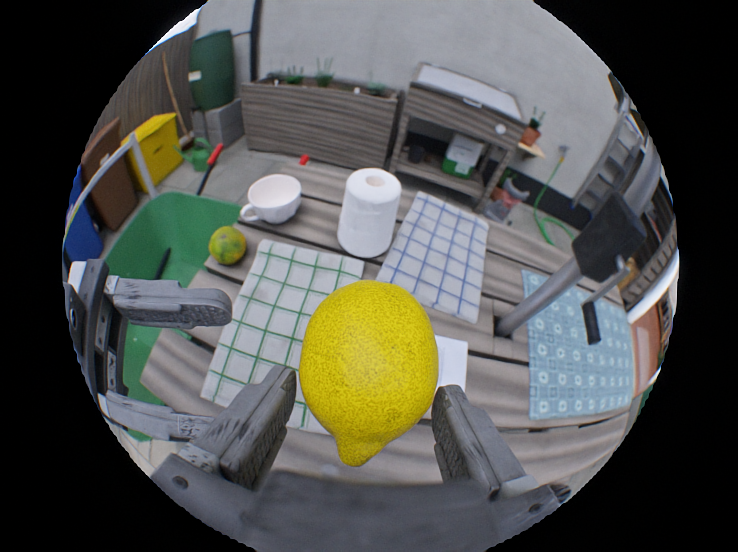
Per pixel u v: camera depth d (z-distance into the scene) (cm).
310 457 28.7
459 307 47.5
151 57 84.3
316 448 29.7
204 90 145.9
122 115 101.8
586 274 24.6
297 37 143.9
